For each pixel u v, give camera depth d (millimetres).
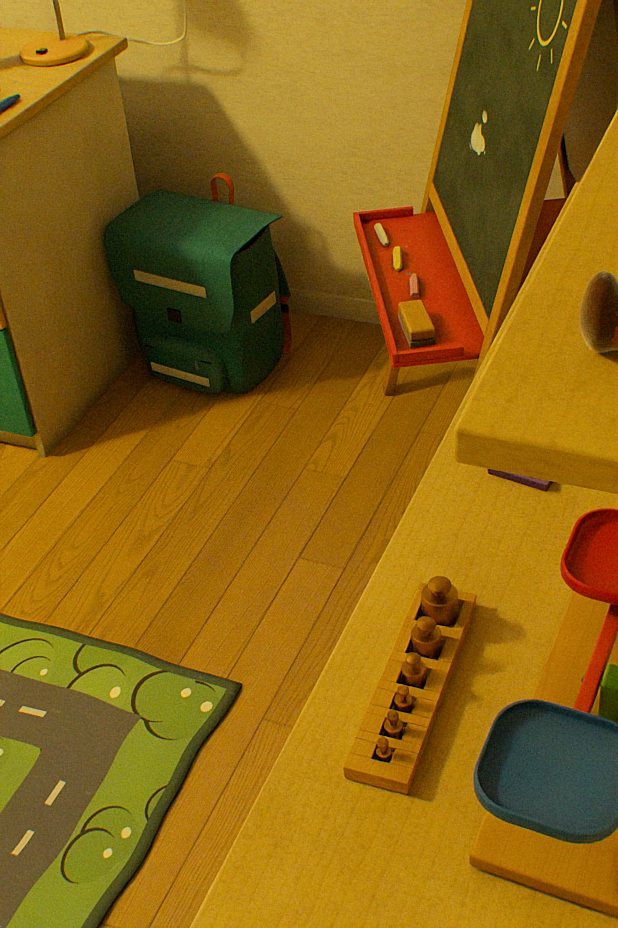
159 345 2659
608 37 1734
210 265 2451
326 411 2629
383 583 1077
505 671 987
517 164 1827
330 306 2914
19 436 2588
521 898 828
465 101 2129
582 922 811
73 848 1801
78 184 2474
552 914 817
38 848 1806
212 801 1855
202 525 2362
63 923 1702
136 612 2187
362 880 847
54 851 1800
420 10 2374
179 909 1716
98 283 2624
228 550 2300
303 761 931
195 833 1812
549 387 551
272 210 2813
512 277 1837
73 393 2618
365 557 2258
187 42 2622
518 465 532
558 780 798
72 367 2593
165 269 2524
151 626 2157
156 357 2686
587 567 952
